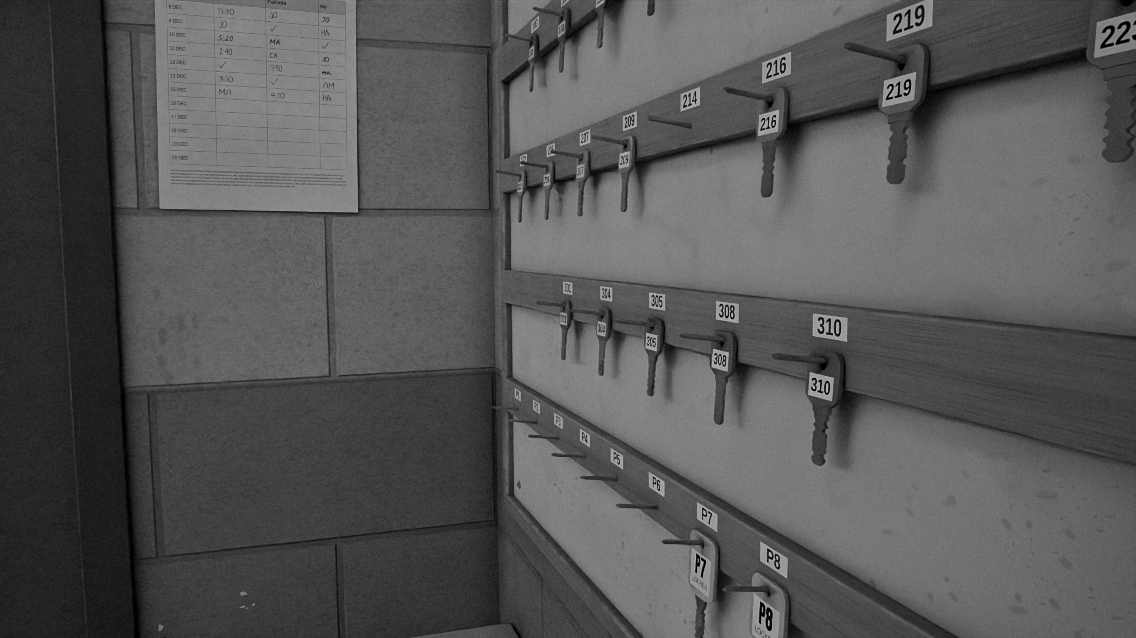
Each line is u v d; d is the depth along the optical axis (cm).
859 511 35.6
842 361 34.6
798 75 37.0
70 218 88.2
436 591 105.5
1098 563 24.9
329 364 99.1
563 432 71.3
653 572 56.6
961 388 28.6
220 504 96.5
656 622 56.4
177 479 94.8
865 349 33.4
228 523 96.9
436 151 101.1
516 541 98.4
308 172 96.3
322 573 100.8
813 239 38.1
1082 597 25.4
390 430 102.0
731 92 37.9
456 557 106.0
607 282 60.3
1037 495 26.9
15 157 97.1
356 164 97.9
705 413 48.7
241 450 96.7
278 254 96.3
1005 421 26.8
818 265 37.8
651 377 52.2
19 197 97.6
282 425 98.0
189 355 94.1
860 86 33.1
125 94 90.0
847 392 36.1
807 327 37.1
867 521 35.1
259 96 94.0
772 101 38.6
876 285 34.1
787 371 38.7
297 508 99.3
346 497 101.0
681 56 50.0
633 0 56.5
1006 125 27.6
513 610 101.0
